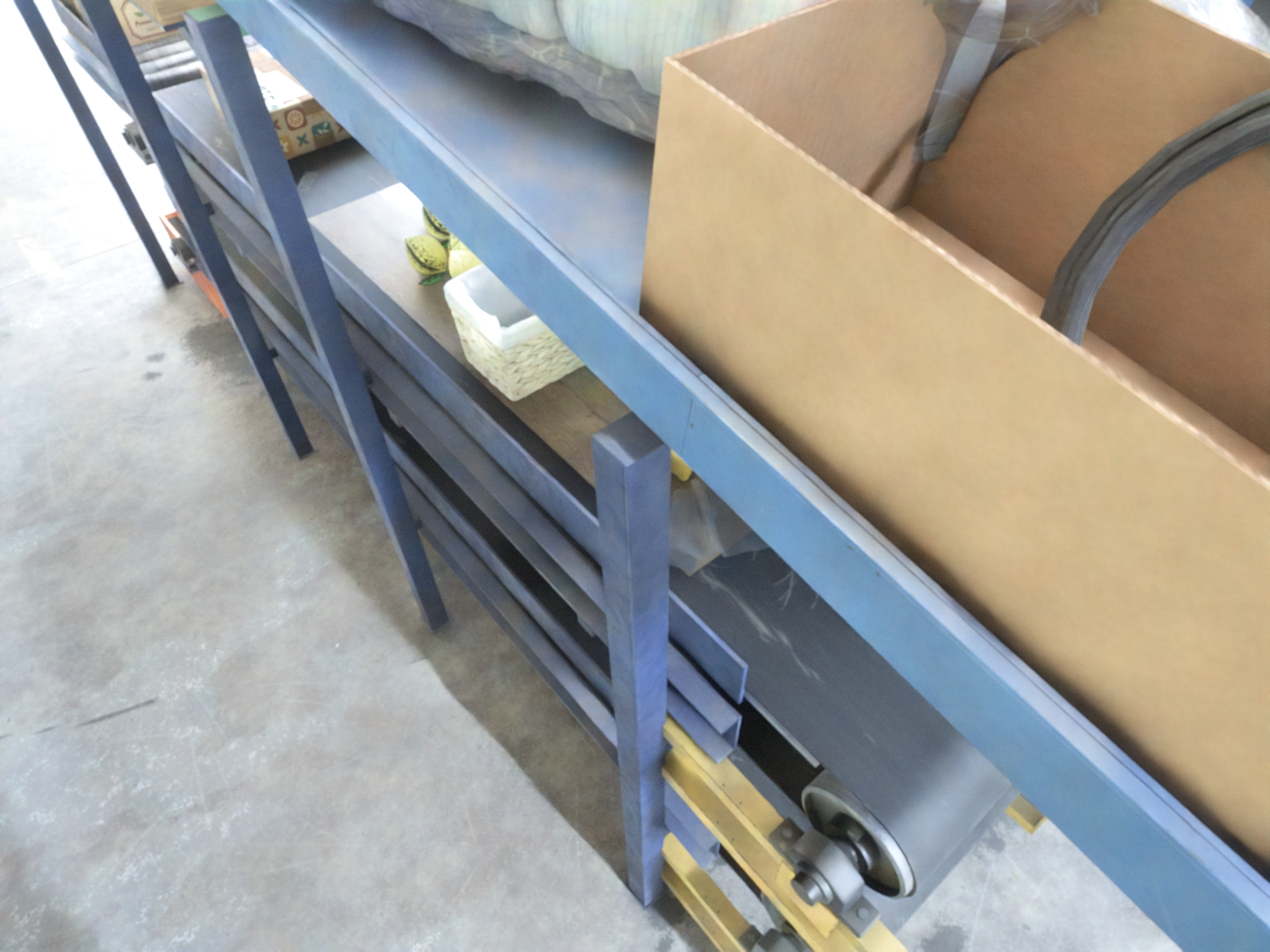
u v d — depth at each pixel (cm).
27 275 290.7
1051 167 65.0
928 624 48.3
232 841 161.1
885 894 87.5
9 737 176.2
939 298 38.7
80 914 152.9
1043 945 146.6
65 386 251.1
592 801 164.9
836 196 40.7
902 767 85.5
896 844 81.9
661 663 88.8
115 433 237.2
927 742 87.3
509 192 75.1
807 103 56.4
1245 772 38.0
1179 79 55.3
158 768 171.1
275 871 157.2
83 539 211.6
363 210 160.1
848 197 40.1
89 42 211.3
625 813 124.0
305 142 174.7
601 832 160.9
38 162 345.5
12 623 195.2
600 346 63.2
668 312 57.9
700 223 50.2
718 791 96.3
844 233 41.4
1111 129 60.1
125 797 167.2
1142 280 63.6
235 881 156.2
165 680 184.5
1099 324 68.1
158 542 210.5
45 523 215.4
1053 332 35.0
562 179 76.8
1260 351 59.4
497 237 67.9
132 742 175.0
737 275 49.8
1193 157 51.0
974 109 67.7
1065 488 38.3
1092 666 42.3
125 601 198.7
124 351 261.8
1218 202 57.0
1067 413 36.2
